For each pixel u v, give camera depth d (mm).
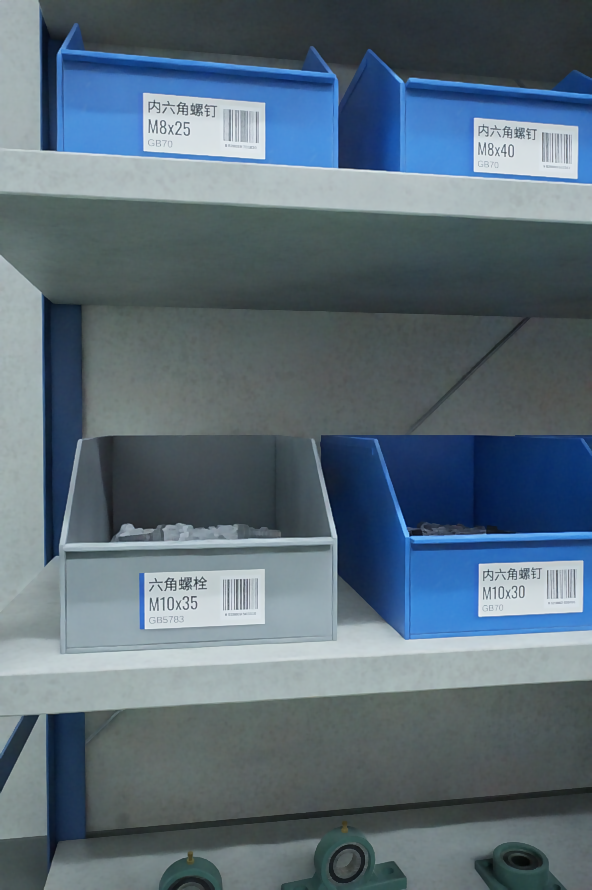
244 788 947
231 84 515
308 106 525
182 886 730
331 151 529
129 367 908
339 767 968
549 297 827
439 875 827
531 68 936
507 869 788
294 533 719
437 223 524
